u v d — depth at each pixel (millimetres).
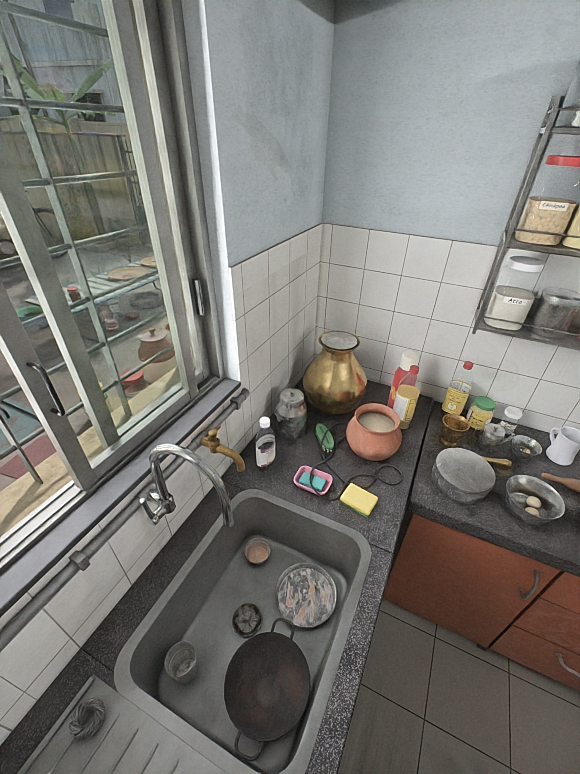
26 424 1607
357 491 1125
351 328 1580
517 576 1167
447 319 1380
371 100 1122
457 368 1470
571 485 1199
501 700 1391
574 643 1224
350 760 1245
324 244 1428
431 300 1367
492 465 1296
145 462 846
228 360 1101
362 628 840
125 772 641
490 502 1165
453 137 1086
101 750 662
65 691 730
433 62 1016
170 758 656
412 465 1257
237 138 811
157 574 925
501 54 952
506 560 1149
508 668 1476
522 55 937
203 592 1030
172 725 693
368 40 1049
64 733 679
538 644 1310
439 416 1511
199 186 812
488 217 1156
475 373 1449
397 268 1357
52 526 704
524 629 1298
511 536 1068
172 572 931
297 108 1007
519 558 1120
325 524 1057
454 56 991
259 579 1116
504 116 1013
